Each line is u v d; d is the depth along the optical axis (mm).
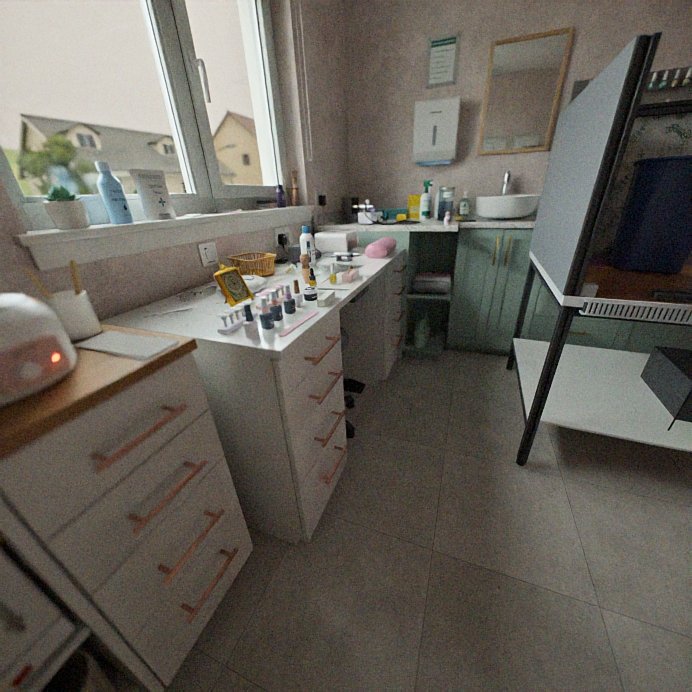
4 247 663
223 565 765
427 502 1133
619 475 1206
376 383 1826
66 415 426
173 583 664
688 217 1015
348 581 911
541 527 1033
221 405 807
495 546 984
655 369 1315
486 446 1369
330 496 1171
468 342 2091
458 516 1080
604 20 1600
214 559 783
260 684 722
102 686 589
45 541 435
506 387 1768
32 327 438
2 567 405
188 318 836
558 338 998
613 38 1616
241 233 1350
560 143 1262
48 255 727
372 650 770
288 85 1607
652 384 1320
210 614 796
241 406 778
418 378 1888
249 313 680
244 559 913
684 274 1093
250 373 710
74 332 621
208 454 715
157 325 797
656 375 1302
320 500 1018
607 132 751
